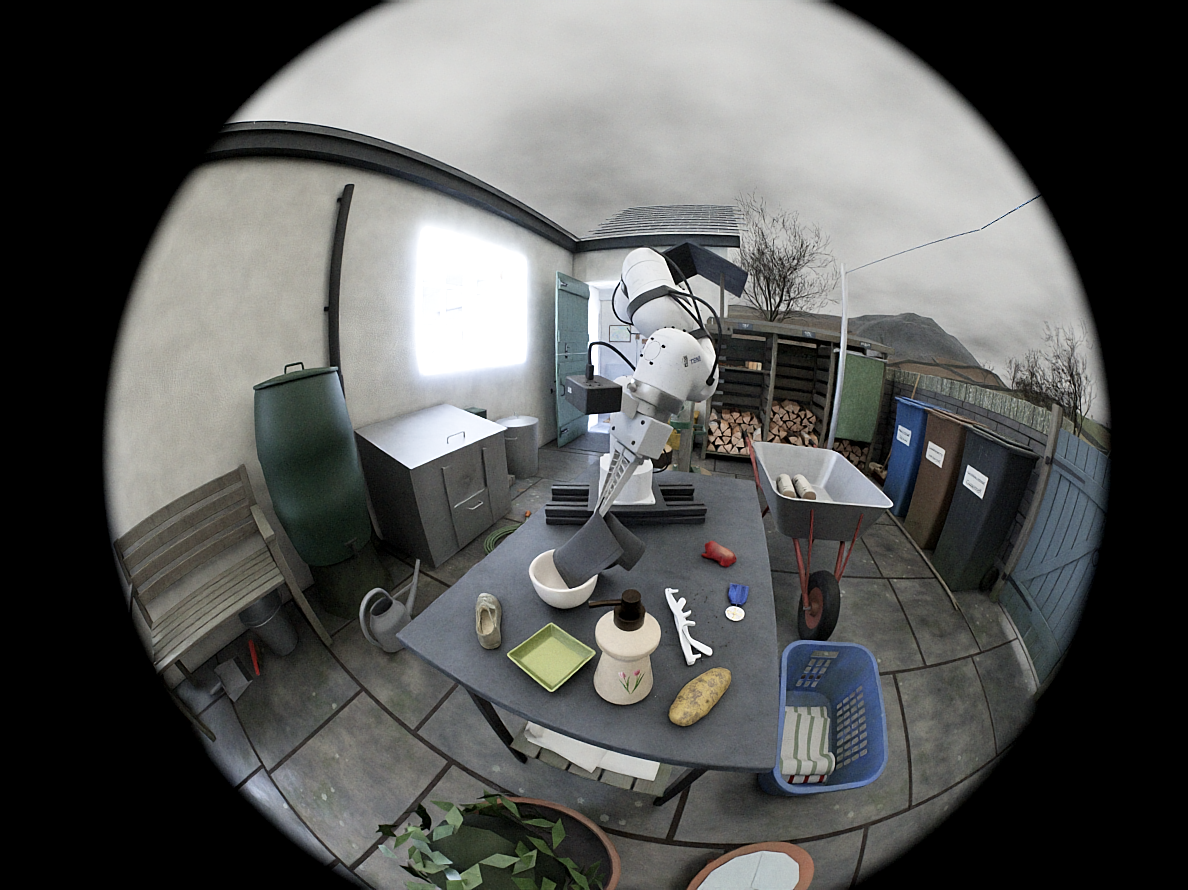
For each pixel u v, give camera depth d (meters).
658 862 0.275
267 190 0.431
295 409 0.784
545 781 0.570
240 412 0.754
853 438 2.622
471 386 2.461
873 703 0.500
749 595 0.477
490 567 0.550
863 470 2.731
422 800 0.386
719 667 0.323
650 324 0.418
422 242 1.627
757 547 0.612
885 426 2.948
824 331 2.734
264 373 0.862
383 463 1.439
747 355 3.360
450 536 1.663
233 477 0.702
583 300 3.659
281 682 0.533
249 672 0.447
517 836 0.162
